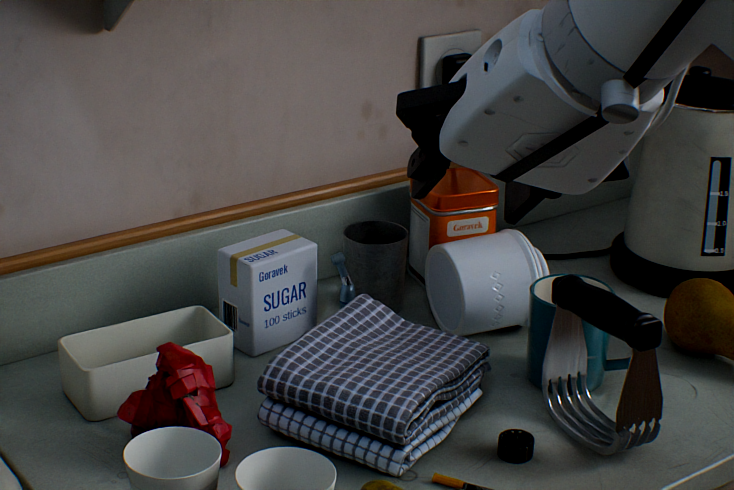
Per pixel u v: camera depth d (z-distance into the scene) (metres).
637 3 0.585
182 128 1.283
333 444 1.067
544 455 1.092
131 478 0.921
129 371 1.126
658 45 0.591
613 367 1.197
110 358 1.195
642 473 1.067
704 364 1.249
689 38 0.593
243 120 1.323
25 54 1.157
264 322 1.241
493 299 1.251
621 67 0.620
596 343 1.168
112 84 1.221
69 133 1.211
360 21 1.367
